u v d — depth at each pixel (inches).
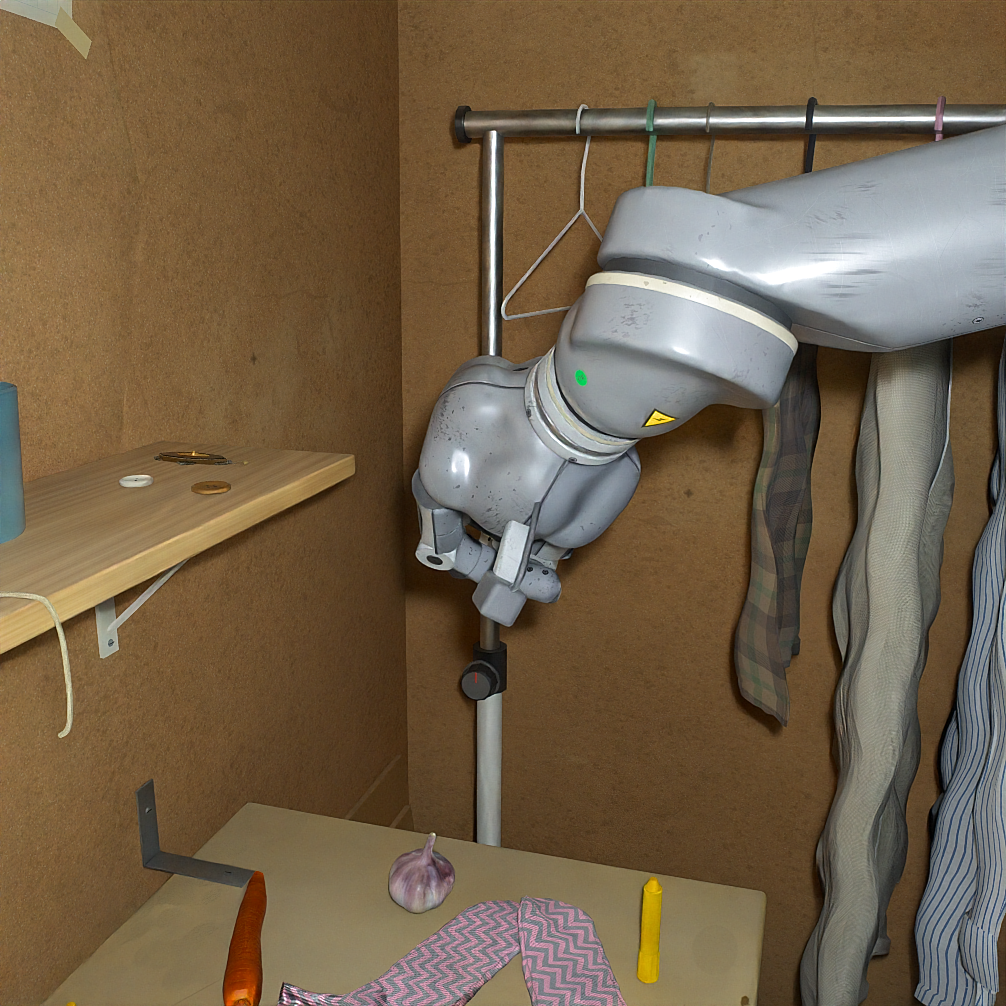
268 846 37.32
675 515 53.19
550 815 59.40
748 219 14.95
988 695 34.19
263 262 40.73
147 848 35.98
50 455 29.99
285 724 45.71
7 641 18.80
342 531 49.89
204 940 32.19
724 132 37.45
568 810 58.99
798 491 37.82
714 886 35.27
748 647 36.30
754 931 32.94
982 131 14.91
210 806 40.10
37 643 30.06
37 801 30.53
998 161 14.28
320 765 49.54
